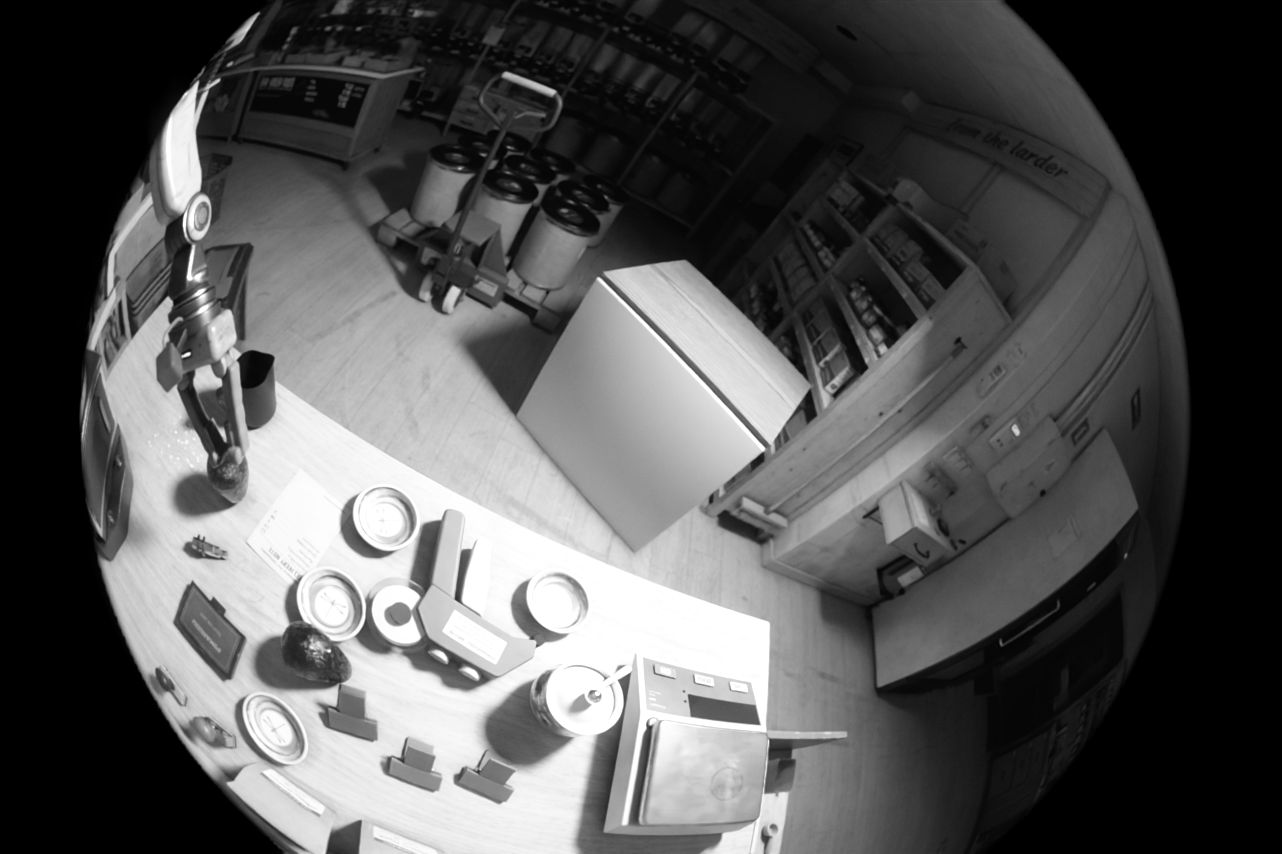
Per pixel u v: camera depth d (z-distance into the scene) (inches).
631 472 65.64
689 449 58.69
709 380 54.48
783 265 109.94
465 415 70.25
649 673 21.75
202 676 8.11
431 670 17.37
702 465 58.45
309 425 20.89
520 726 17.77
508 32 116.50
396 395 64.70
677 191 164.76
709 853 15.67
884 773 61.90
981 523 70.14
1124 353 35.36
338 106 74.62
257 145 74.90
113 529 5.65
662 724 18.24
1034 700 132.29
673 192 165.56
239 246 38.36
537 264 87.82
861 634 87.68
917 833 48.24
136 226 18.72
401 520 21.11
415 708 15.57
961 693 94.74
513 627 21.31
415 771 12.78
